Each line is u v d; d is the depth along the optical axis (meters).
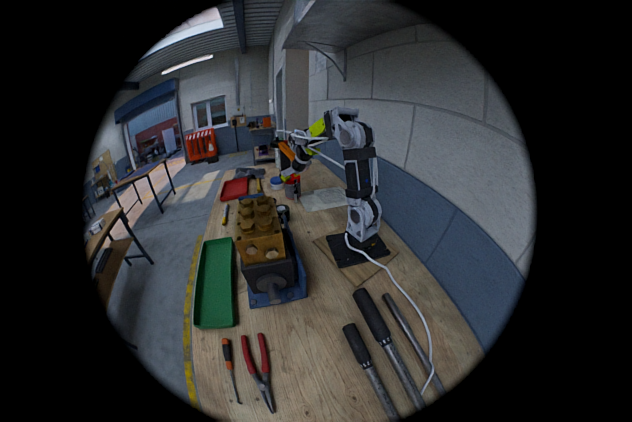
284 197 0.758
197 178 3.261
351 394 0.171
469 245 0.272
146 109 2.652
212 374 0.182
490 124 0.155
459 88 0.190
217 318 0.301
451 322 0.256
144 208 2.249
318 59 0.796
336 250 0.480
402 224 0.526
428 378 0.147
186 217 2.056
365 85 0.519
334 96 0.774
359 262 0.443
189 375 0.520
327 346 0.271
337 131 0.363
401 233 0.536
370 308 0.307
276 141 0.619
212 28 1.374
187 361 0.616
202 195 2.590
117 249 0.832
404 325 0.274
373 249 0.479
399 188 0.514
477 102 0.162
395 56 0.317
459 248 0.304
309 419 0.123
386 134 0.509
